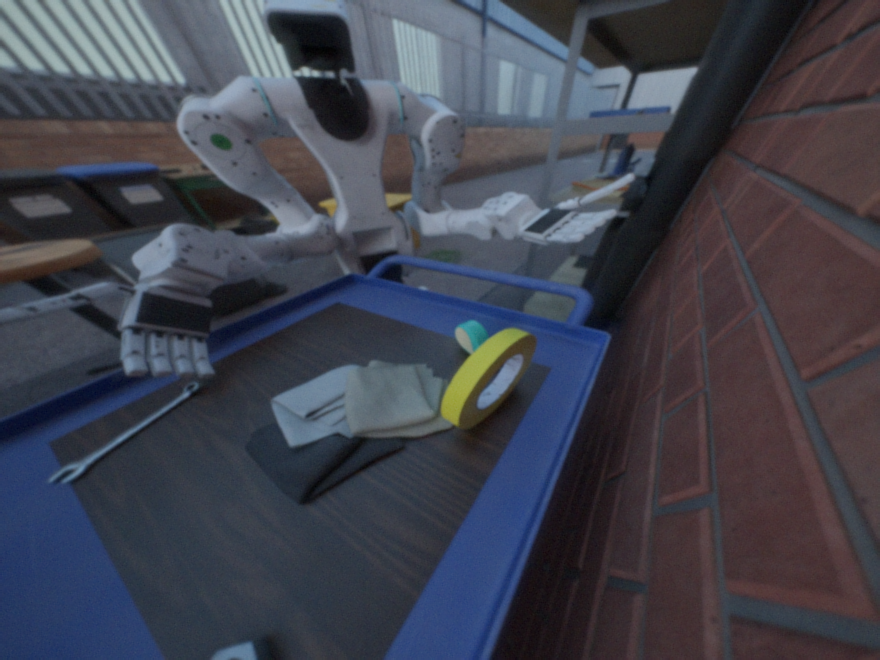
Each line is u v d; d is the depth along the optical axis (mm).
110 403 325
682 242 647
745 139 551
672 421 245
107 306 2051
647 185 665
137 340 306
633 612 170
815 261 171
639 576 183
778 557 107
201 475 248
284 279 2353
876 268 128
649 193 666
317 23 412
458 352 378
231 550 200
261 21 3153
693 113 540
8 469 260
